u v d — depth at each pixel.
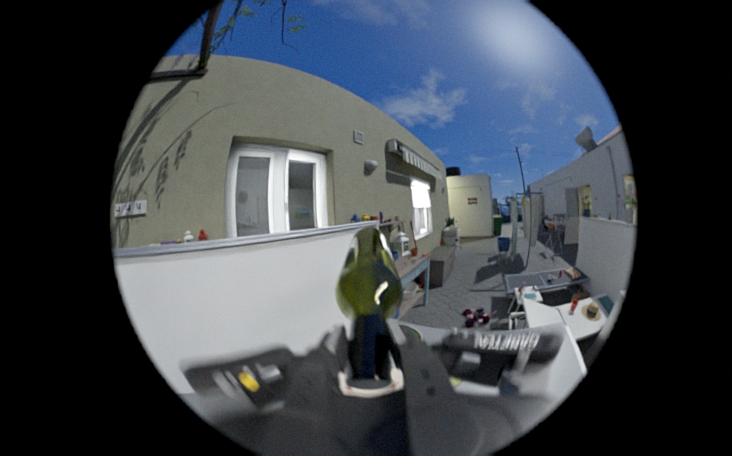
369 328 0.093
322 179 1.622
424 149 3.873
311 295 0.553
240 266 0.342
